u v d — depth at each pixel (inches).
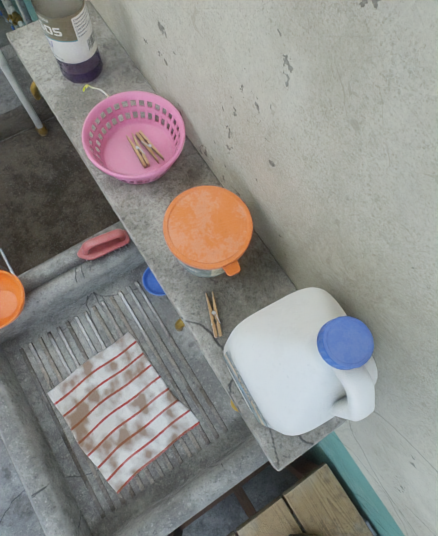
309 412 16.55
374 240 15.62
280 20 13.69
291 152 17.60
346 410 15.37
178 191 27.49
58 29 25.26
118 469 45.88
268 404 17.53
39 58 30.58
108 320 51.40
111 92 29.85
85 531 42.81
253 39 15.65
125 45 30.70
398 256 14.82
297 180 18.43
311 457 55.34
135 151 27.73
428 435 20.38
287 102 15.87
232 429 47.90
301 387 15.94
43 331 50.65
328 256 19.69
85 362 49.42
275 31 14.23
